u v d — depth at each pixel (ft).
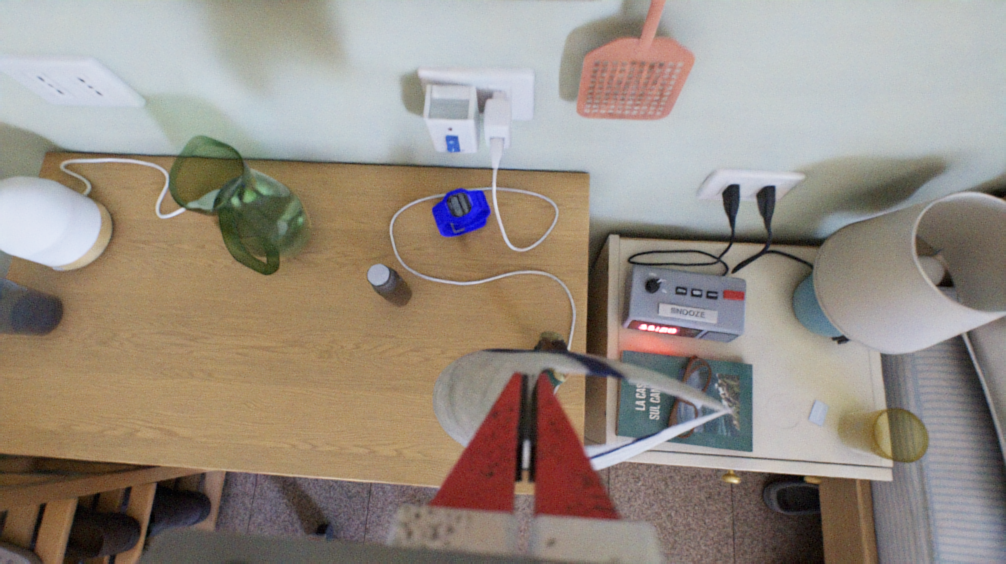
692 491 4.215
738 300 2.573
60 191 2.078
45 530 2.748
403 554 0.254
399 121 1.978
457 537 0.301
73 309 2.221
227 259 2.246
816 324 2.590
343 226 2.259
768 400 2.649
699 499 4.197
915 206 1.948
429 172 2.306
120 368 2.145
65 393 2.129
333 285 2.193
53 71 1.760
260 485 4.386
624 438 2.635
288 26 1.509
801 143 1.939
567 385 2.042
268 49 1.616
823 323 2.556
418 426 2.029
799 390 2.654
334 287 2.190
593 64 1.455
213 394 2.099
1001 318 2.566
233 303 2.193
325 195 2.301
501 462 0.378
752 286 2.802
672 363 2.641
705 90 1.669
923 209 1.850
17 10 1.520
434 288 2.168
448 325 2.125
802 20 1.357
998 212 1.897
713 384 2.606
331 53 1.614
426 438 2.016
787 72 1.558
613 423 2.655
